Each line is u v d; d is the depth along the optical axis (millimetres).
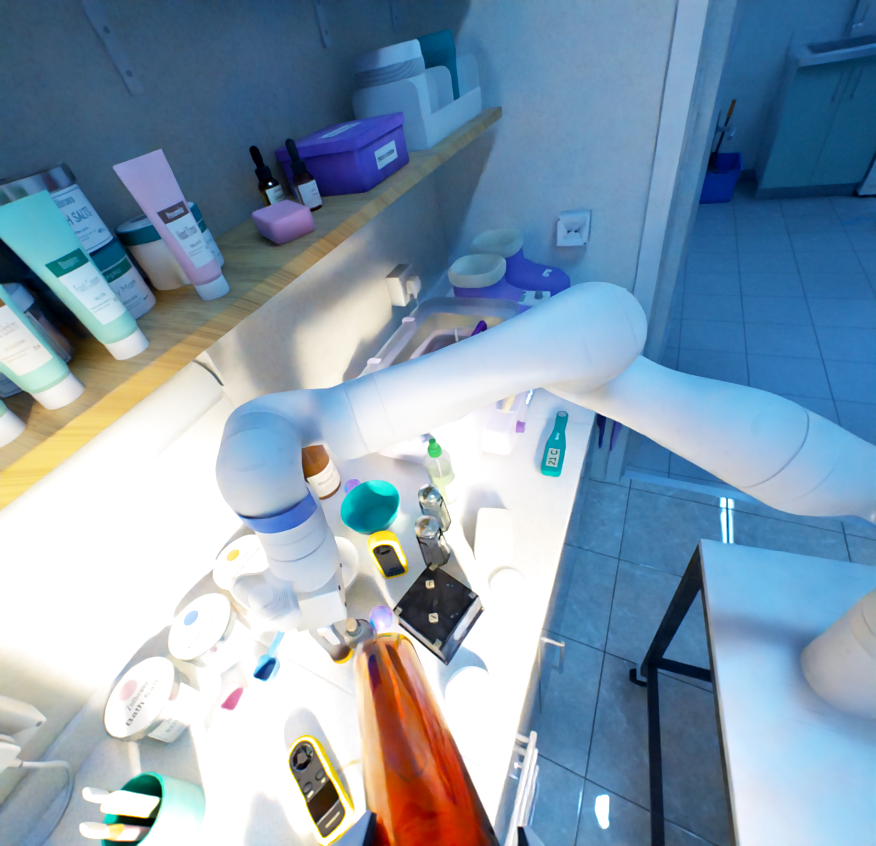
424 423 363
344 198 661
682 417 391
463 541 718
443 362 357
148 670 589
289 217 536
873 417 1731
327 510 826
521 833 131
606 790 1091
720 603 652
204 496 705
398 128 705
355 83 866
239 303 446
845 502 355
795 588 646
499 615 618
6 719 473
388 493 792
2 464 303
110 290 370
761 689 567
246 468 329
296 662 628
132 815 490
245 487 334
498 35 941
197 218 492
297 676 613
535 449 833
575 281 1249
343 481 874
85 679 582
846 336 2095
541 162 1075
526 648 579
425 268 1258
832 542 1416
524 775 551
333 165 648
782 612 627
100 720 596
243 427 353
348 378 1007
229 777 540
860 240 2681
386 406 352
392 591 678
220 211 648
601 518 1648
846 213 2958
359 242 961
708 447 379
